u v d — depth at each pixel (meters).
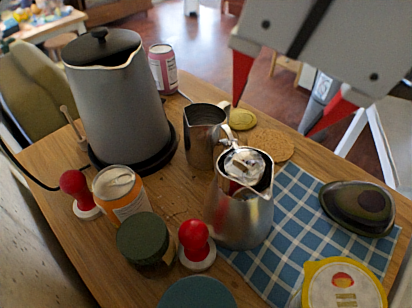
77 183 0.325
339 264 0.236
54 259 0.338
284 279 0.325
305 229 0.375
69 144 0.488
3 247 0.206
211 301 0.199
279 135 0.506
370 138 1.772
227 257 0.344
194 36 2.910
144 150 0.406
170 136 0.472
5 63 0.878
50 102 0.792
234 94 0.213
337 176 0.447
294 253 0.350
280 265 0.338
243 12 0.144
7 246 0.216
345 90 0.176
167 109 0.567
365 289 0.219
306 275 0.230
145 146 0.402
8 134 0.571
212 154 0.413
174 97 0.599
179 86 0.632
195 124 0.452
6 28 1.184
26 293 0.187
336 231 0.373
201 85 0.637
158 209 0.395
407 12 0.111
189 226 0.278
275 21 0.142
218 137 0.391
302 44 0.146
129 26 3.157
